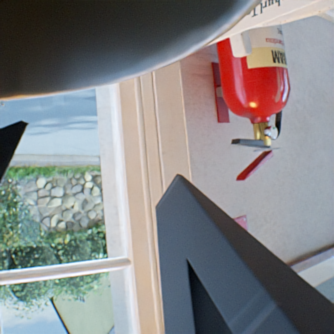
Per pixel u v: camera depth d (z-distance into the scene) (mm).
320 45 1437
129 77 174
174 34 147
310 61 1344
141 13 163
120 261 772
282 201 1046
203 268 71
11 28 192
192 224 78
